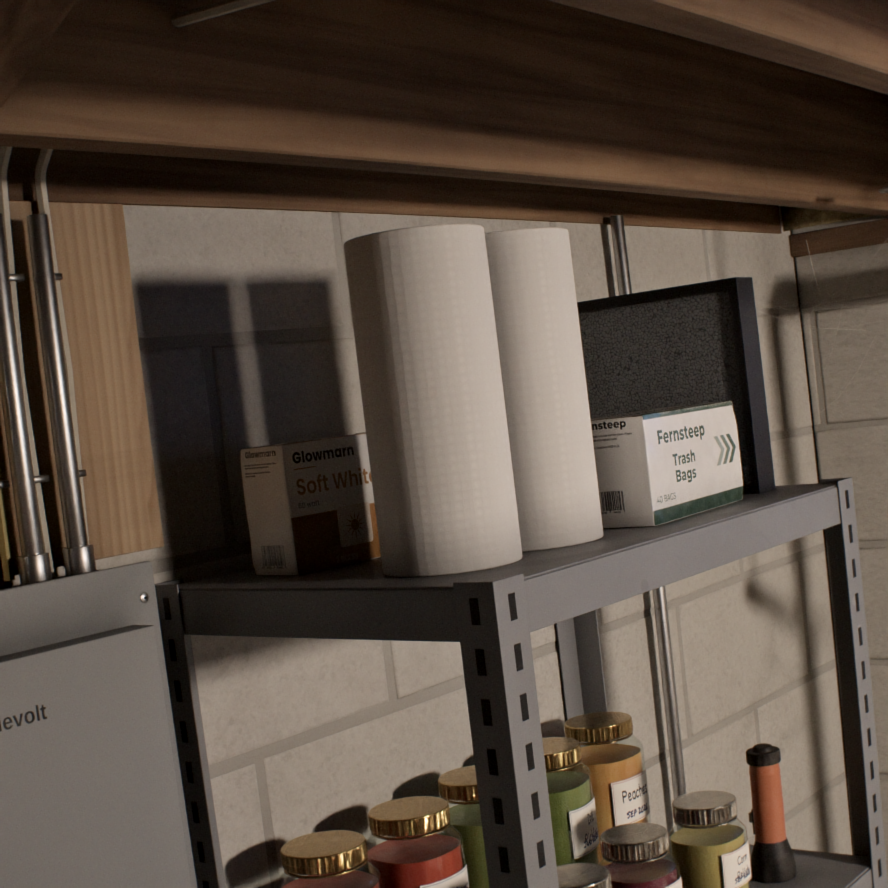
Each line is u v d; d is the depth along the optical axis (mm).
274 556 1251
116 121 999
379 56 1227
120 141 1004
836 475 2349
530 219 1756
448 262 1111
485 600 1018
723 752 2060
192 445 1320
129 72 1011
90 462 1212
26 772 1035
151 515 1260
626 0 792
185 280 1327
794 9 946
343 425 1480
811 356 2356
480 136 1333
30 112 942
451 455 1112
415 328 1108
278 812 1372
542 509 1210
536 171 1401
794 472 2301
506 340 1205
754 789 1509
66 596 1110
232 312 1371
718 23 867
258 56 1113
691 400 1540
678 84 1639
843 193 1995
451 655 1591
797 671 2265
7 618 1067
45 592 1095
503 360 1207
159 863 1124
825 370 2341
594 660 1756
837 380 2329
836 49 998
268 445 1268
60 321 1182
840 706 2395
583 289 1848
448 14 1308
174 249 1319
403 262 1107
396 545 1134
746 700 2123
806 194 1895
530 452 1208
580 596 1100
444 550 1115
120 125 1002
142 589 1169
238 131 1091
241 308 1380
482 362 1127
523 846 1020
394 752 1508
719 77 1722
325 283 1474
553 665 1742
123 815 1101
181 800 1185
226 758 1326
